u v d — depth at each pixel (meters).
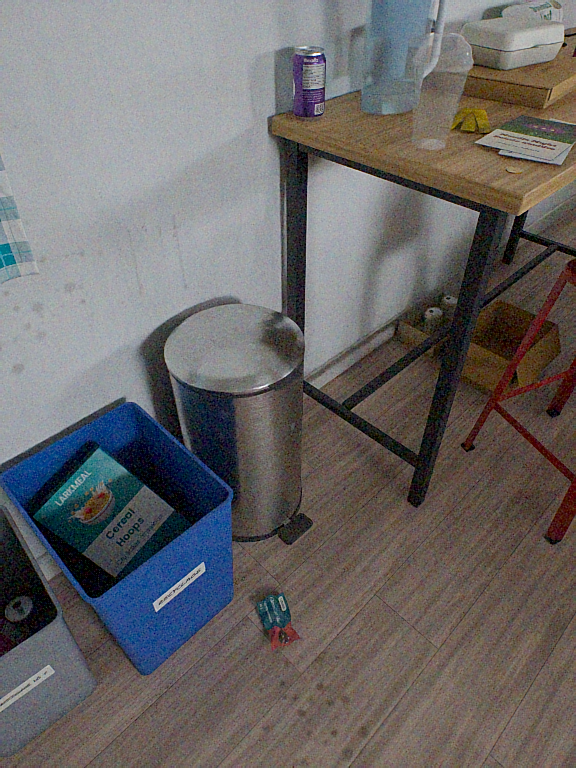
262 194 1.207
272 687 1.132
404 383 1.840
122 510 1.131
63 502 1.082
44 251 0.910
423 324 1.968
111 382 1.159
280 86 1.095
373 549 1.371
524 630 1.218
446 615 1.244
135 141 0.930
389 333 2.002
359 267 1.649
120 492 1.126
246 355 1.052
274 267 1.361
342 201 1.428
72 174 0.880
